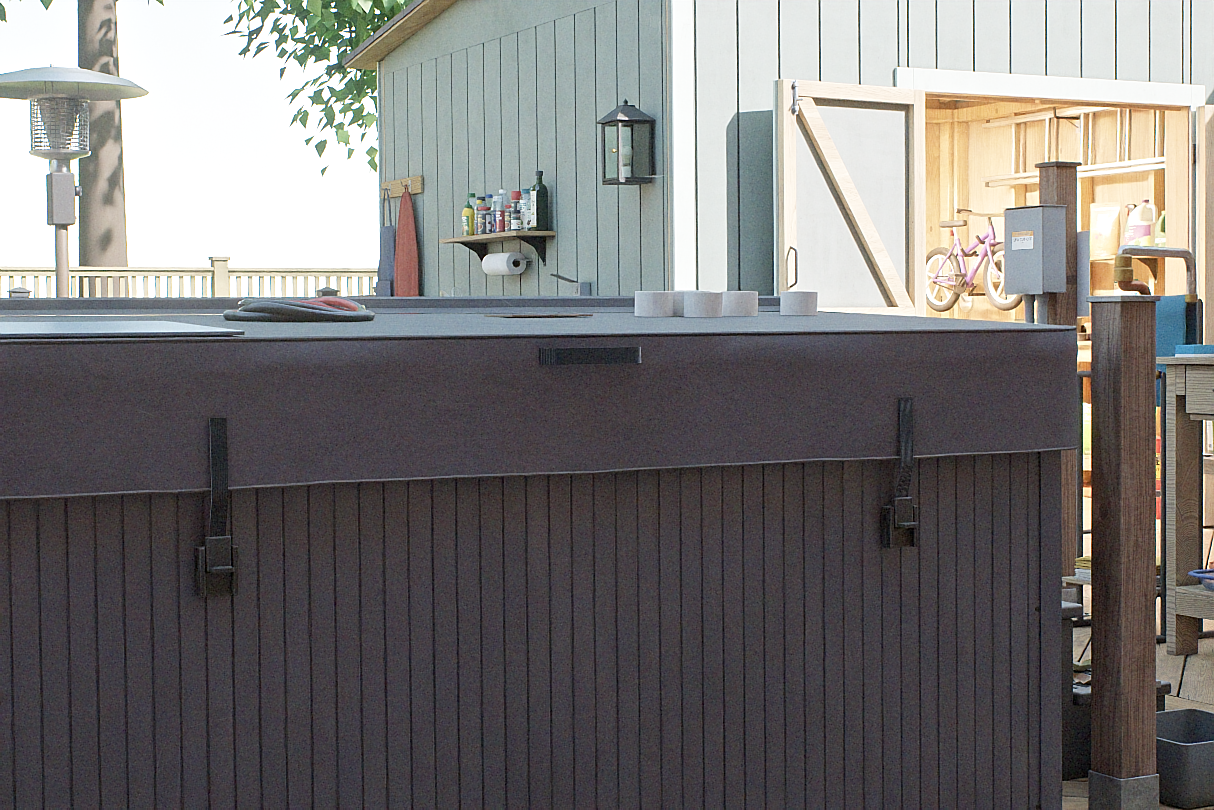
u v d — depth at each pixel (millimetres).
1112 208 11322
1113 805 3917
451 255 10303
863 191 8517
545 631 3313
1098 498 3938
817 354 3495
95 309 3971
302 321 3615
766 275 8435
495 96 9771
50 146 9269
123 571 2998
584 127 8936
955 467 3684
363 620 3169
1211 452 7988
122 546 2996
